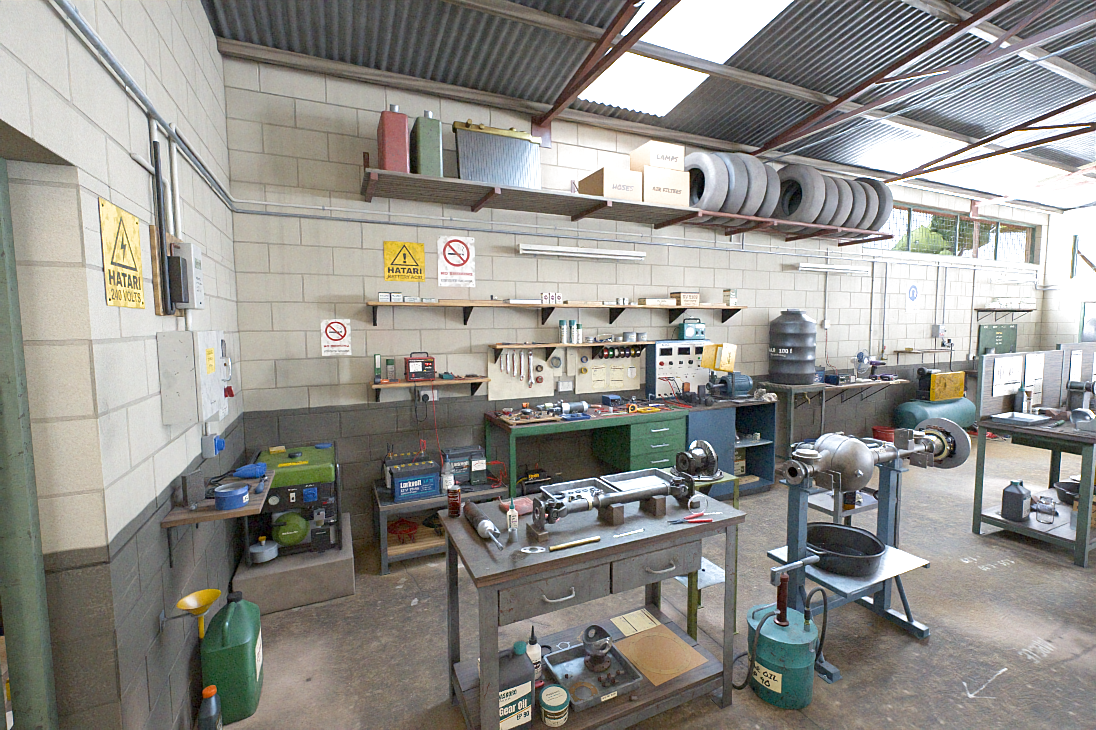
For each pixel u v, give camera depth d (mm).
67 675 1287
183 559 1923
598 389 4460
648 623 2365
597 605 2792
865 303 6063
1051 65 3761
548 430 3565
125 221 1499
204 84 2605
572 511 1832
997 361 3687
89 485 1280
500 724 1699
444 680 2212
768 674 2055
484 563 1586
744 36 3313
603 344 4168
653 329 4703
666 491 2016
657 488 2004
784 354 5033
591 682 1976
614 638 2255
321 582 2834
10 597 1202
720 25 3199
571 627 2592
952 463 2772
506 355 4054
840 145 5003
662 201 3948
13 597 1204
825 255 5668
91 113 1316
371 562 3315
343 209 3451
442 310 3820
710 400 4264
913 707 2040
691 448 2608
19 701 1222
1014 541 3564
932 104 4354
